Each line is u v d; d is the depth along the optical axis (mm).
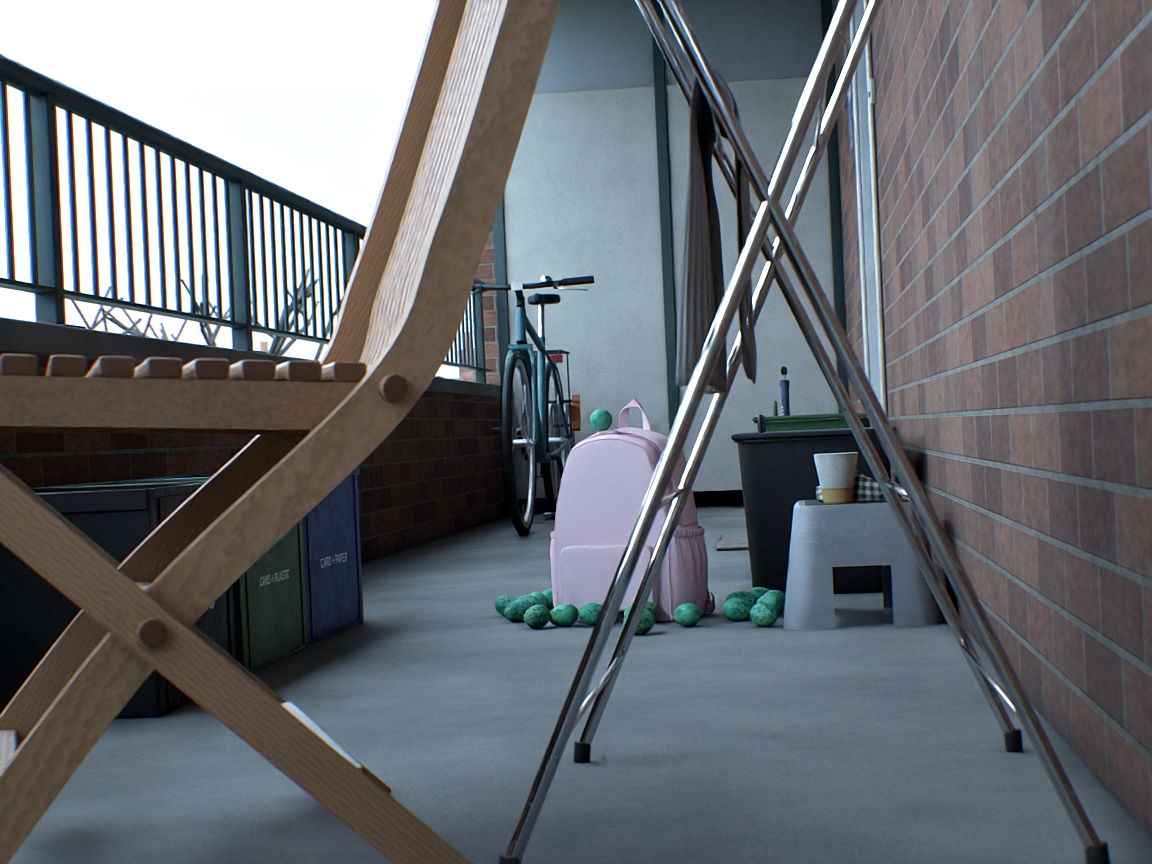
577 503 3698
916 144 3880
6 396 1491
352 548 3813
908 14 3943
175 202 4329
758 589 3783
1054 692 2164
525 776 2041
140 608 1462
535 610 3580
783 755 2100
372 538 5898
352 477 3837
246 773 2137
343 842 1744
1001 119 2426
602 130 8653
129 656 1486
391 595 4523
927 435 3929
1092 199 1757
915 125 3885
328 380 1591
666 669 2898
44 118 3545
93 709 1478
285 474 1523
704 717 2401
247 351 4603
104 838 1810
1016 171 2299
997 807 1771
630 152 8640
